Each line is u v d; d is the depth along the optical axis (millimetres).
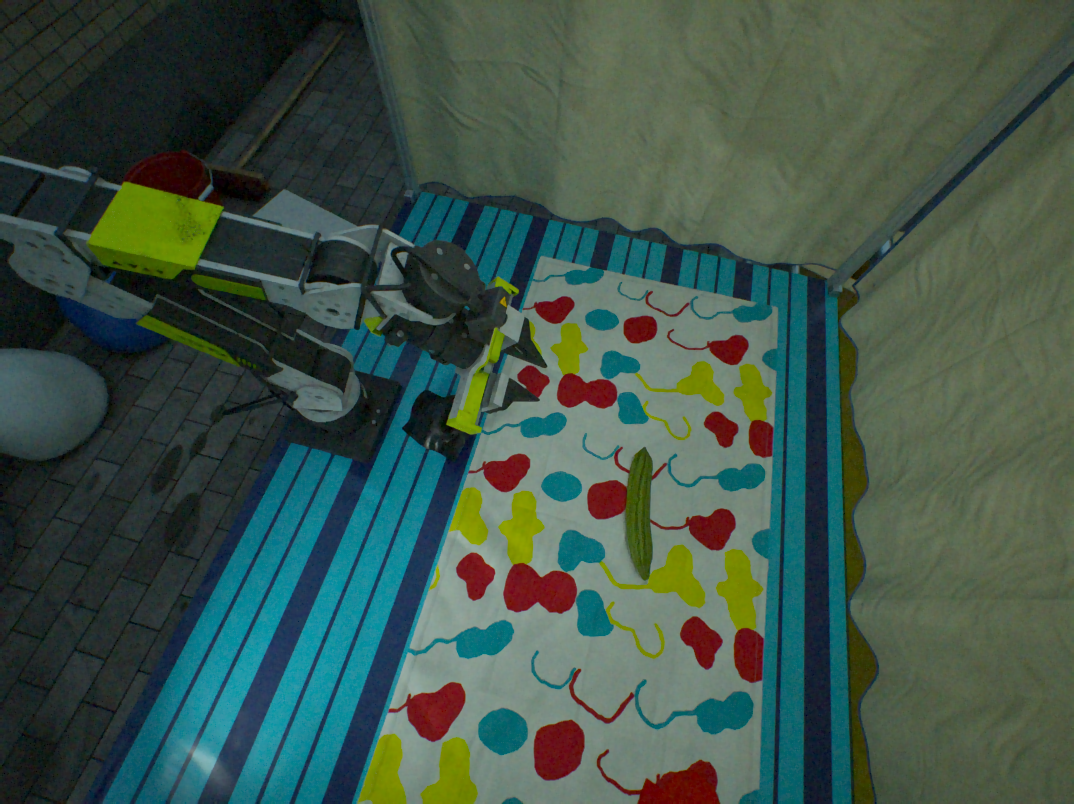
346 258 398
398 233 887
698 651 598
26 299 1550
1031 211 527
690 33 593
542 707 566
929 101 597
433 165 908
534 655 591
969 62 554
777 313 831
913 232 730
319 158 2084
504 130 804
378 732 552
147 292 434
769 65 597
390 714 560
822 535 667
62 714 1187
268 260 386
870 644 603
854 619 615
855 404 747
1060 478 421
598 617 612
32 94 1440
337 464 690
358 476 684
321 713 559
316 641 591
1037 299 487
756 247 851
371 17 645
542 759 545
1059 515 421
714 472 701
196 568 1343
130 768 532
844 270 815
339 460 693
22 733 1168
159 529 1386
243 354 497
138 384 1585
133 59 1687
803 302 845
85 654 1244
